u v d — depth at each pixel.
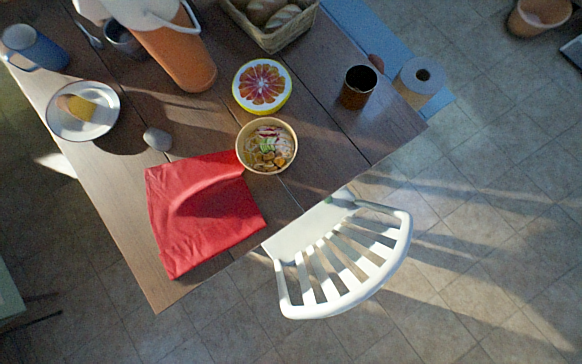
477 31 1.565
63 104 0.566
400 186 1.365
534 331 1.213
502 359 1.189
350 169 0.593
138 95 0.639
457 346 1.199
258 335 1.214
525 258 1.281
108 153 0.606
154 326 1.226
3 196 1.368
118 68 0.655
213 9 0.693
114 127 0.621
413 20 1.588
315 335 1.212
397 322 1.221
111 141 0.613
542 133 1.421
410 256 1.286
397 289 1.253
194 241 0.559
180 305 1.245
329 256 0.691
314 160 0.599
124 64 0.658
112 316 1.238
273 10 0.647
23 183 1.382
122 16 0.404
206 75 0.598
